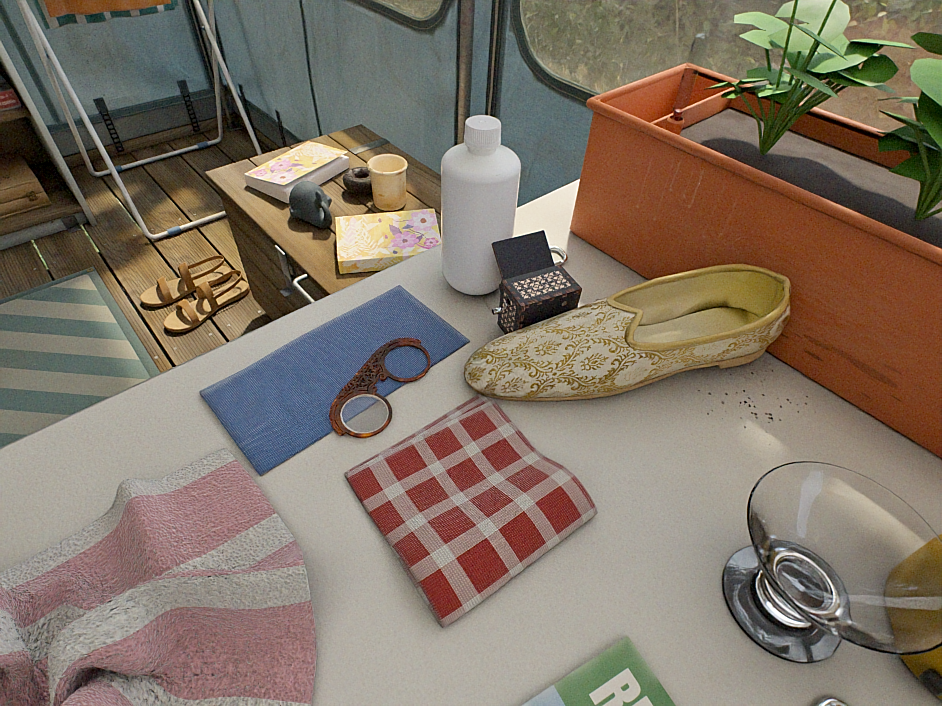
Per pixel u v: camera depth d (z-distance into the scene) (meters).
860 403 0.478
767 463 0.442
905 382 0.442
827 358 0.483
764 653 0.344
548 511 0.385
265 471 0.419
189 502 0.394
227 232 1.853
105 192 1.995
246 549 0.372
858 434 0.465
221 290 1.618
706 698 0.326
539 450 0.443
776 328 0.457
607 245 0.618
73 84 1.960
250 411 0.454
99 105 2.042
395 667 0.332
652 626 0.353
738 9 2.814
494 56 1.079
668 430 0.461
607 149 0.559
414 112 1.387
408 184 1.261
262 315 1.579
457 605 0.349
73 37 1.891
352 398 0.467
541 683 0.329
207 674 0.321
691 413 0.474
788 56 0.493
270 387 0.473
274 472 0.420
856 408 0.485
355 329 0.525
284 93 1.908
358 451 0.436
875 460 0.448
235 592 0.318
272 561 0.364
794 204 0.445
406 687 0.325
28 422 1.294
